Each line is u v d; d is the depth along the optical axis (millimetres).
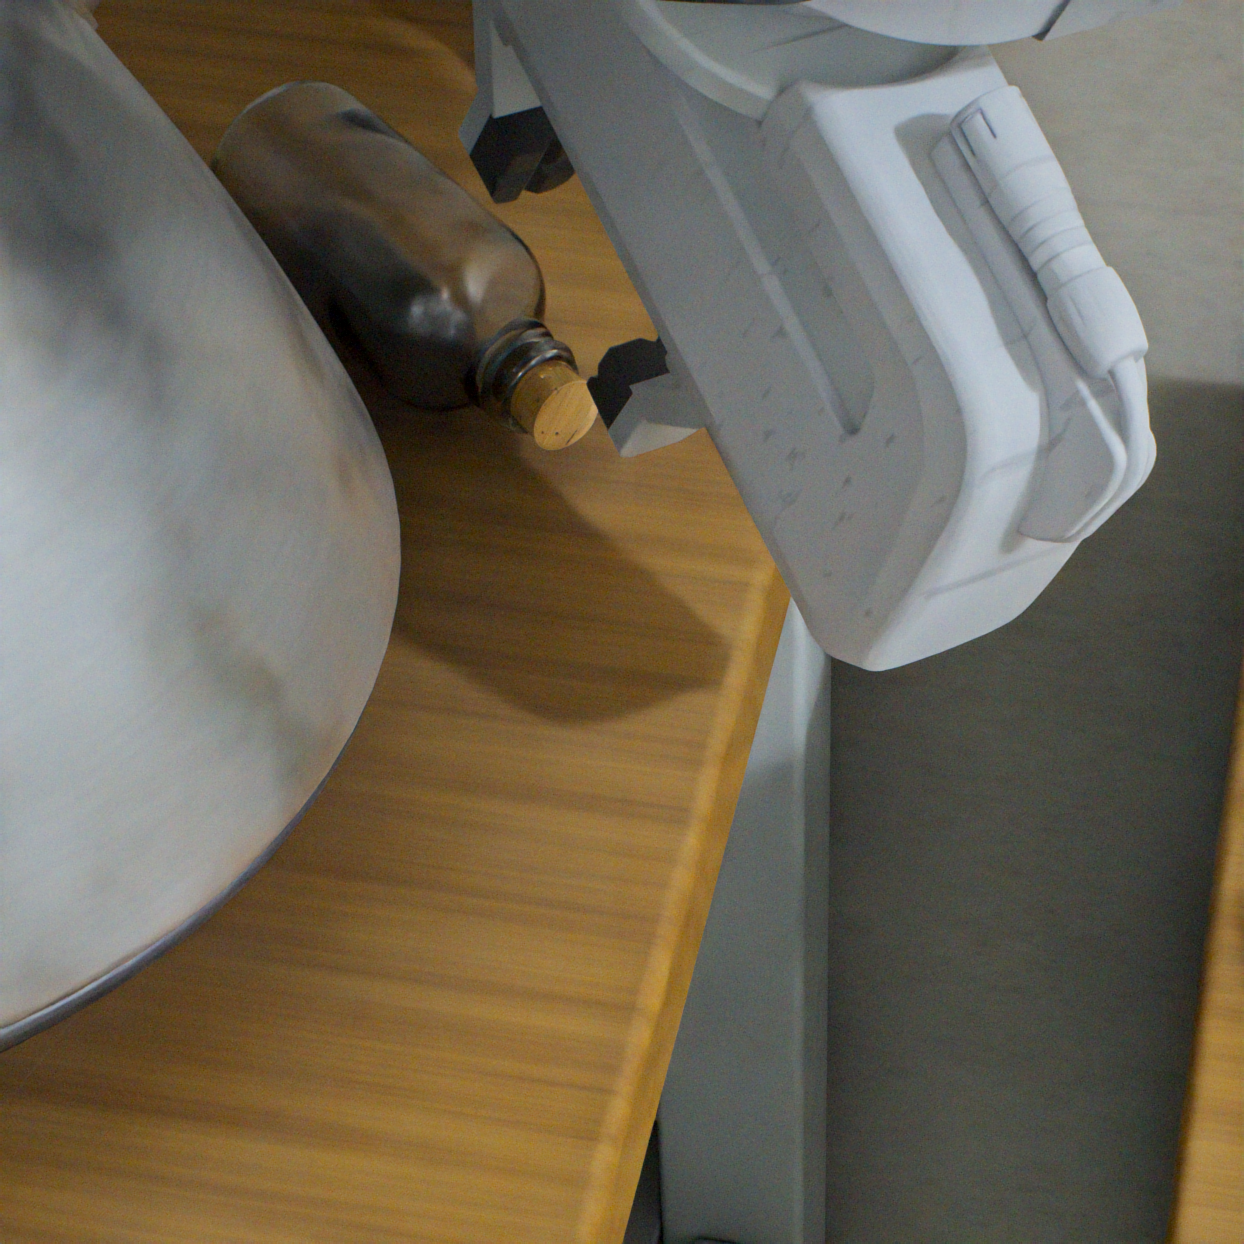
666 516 633
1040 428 485
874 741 919
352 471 565
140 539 506
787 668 810
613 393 584
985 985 989
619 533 630
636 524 632
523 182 597
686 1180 979
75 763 504
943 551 498
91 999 525
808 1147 973
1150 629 868
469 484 639
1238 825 663
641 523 632
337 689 549
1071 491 487
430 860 576
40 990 514
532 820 582
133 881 517
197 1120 539
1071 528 491
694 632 613
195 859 525
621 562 625
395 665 607
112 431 500
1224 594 854
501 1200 529
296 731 539
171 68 728
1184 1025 986
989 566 510
